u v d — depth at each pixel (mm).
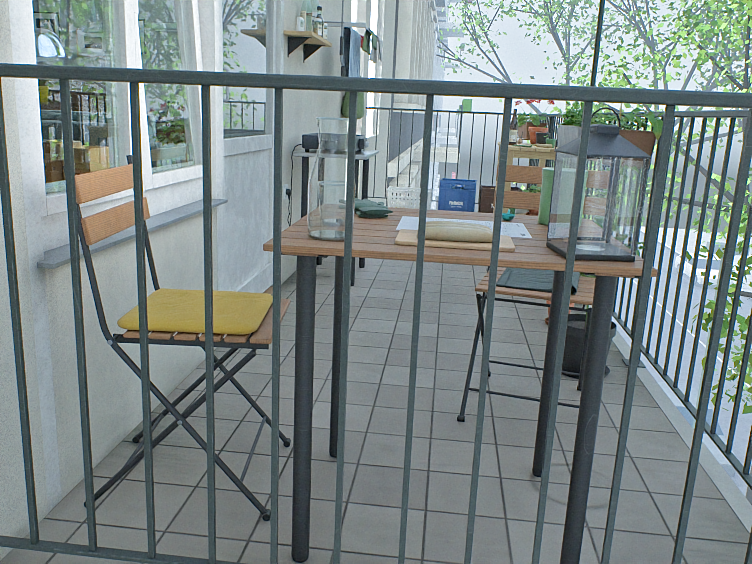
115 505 1690
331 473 1884
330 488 1809
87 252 1503
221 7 2593
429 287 3962
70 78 1126
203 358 2672
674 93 1024
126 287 1976
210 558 1330
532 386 2561
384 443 2068
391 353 2846
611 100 1038
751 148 1044
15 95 1413
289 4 3619
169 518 1647
